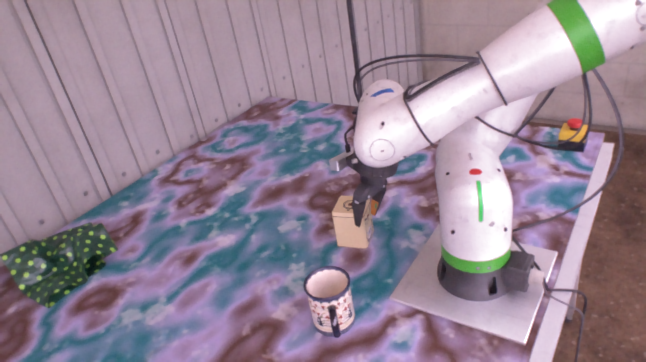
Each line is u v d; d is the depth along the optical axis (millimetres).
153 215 1449
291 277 1126
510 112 973
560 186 1266
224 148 1768
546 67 733
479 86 778
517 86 762
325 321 937
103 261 1264
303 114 1922
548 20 724
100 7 1514
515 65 747
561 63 726
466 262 941
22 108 1383
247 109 2124
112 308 1128
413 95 814
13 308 1182
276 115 1955
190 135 1892
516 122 990
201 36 1851
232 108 2050
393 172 1045
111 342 1037
